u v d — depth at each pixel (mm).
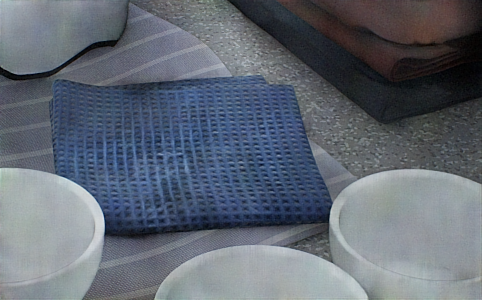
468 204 682
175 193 738
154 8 970
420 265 694
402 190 687
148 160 768
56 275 591
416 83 866
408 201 690
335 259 638
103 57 899
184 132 796
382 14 879
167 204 727
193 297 614
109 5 861
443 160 810
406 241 694
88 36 868
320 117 846
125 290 681
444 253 691
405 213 692
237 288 626
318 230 737
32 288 587
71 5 832
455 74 895
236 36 938
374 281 615
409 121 848
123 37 925
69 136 781
